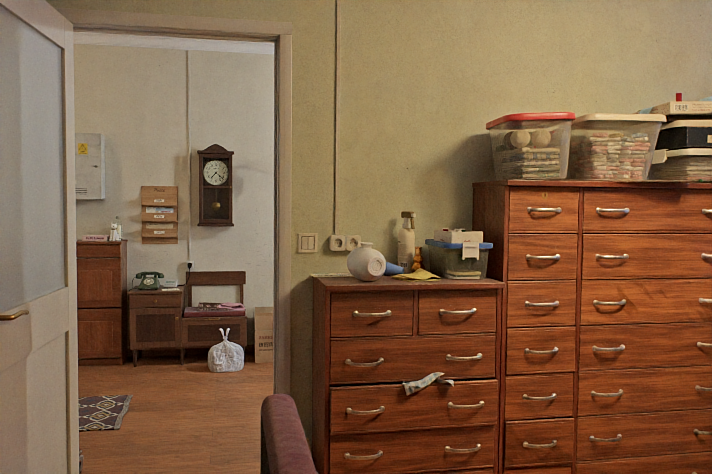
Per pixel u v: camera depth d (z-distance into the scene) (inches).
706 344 109.30
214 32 105.97
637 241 106.56
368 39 110.97
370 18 110.83
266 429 39.49
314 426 108.34
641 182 105.02
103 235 211.88
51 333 92.11
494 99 116.02
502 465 104.27
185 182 222.86
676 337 109.23
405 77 112.60
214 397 177.53
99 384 188.94
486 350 101.11
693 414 110.71
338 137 110.45
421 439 99.52
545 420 104.84
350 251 112.41
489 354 101.24
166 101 220.17
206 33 106.60
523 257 102.97
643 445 109.14
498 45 115.60
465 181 115.81
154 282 212.99
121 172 218.60
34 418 87.21
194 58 221.17
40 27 87.49
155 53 218.62
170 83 220.10
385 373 98.10
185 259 224.29
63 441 99.10
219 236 226.12
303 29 108.72
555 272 104.20
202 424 156.01
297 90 109.09
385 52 111.67
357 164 111.80
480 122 115.74
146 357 221.93
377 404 96.86
